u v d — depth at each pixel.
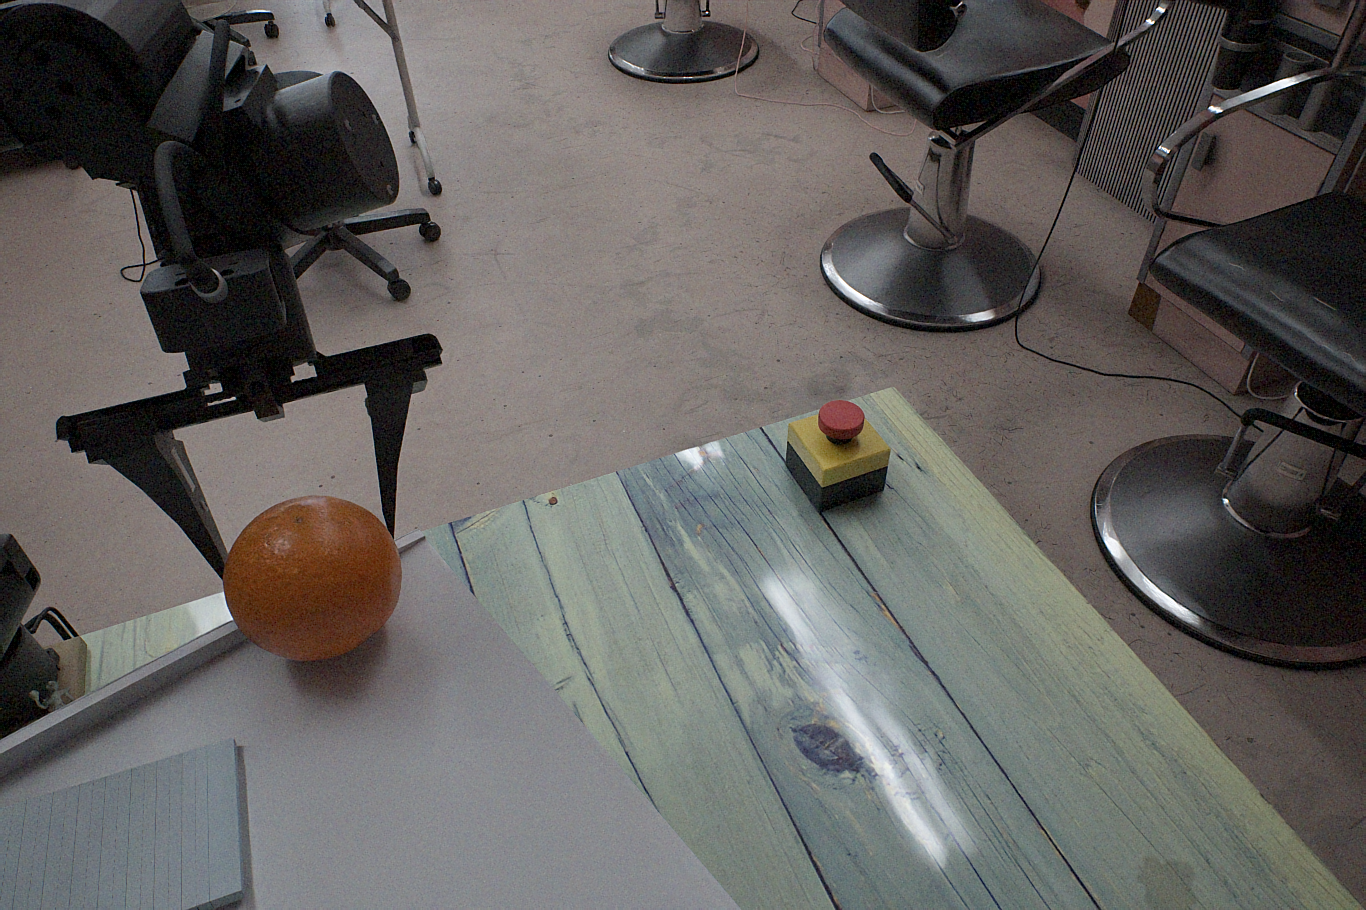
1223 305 1.439
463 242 2.706
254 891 0.380
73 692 0.719
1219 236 1.532
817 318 2.406
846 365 2.267
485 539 0.838
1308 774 1.503
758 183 2.913
